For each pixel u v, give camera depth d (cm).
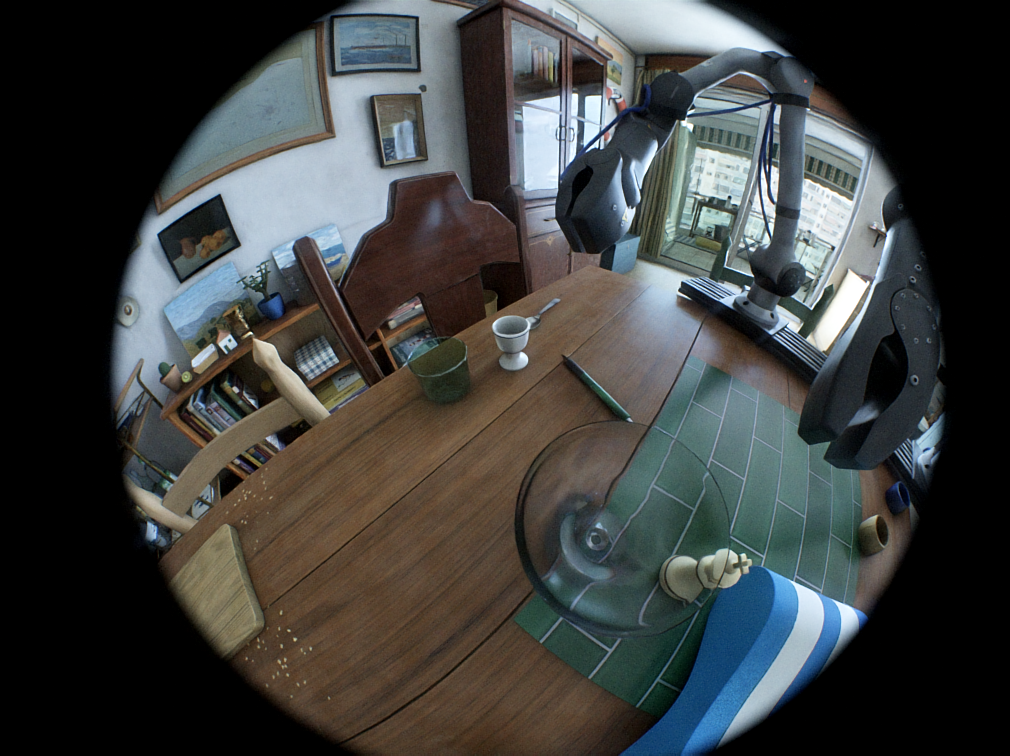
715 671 7.6
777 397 29.1
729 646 8.5
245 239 57.3
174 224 29.1
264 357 21.9
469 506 21.4
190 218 34.2
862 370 7.5
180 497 14.9
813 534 15.0
